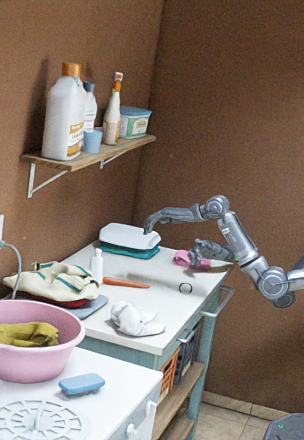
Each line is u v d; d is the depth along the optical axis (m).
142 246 3.100
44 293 2.447
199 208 2.664
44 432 1.834
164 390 2.943
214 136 3.529
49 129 2.418
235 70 3.433
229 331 3.715
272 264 3.575
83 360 2.257
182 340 2.589
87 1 2.671
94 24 2.778
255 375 3.723
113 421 1.946
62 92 2.387
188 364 3.226
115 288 2.767
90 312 2.479
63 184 2.845
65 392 2.056
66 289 2.483
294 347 3.629
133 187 3.655
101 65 2.933
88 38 2.756
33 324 2.243
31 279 2.487
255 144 3.478
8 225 2.486
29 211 2.615
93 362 2.254
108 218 3.412
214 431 3.578
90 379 2.066
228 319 3.703
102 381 2.066
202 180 3.593
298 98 3.372
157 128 3.606
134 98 3.383
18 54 2.287
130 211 3.693
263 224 3.547
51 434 1.843
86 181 3.059
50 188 2.740
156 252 3.196
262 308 3.637
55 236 2.882
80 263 2.972
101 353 2.430
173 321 2.549
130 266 3.021
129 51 3.189
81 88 2.461
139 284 2.795
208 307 3.082
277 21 3.326
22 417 1.898
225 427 3.628
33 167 2.554
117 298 2.677
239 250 2.640
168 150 3.613
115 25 2.974
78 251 3.108
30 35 2.331
